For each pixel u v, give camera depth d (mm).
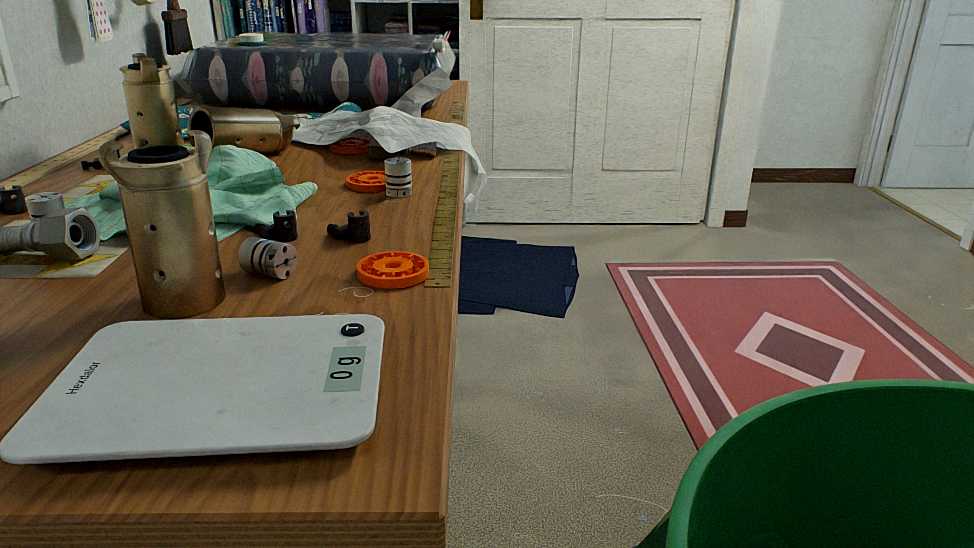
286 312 622
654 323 2527
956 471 770
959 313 2632
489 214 3440
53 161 1048
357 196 926
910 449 768
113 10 1286
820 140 4075
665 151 3328
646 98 3230
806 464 756
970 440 755
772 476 738
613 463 1831
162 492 413
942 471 774
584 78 3188
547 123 3270
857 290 2795
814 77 3935
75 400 466
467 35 3110
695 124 3276
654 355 2322
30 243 714
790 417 718
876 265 3039
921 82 3820
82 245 734
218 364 508
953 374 2235
